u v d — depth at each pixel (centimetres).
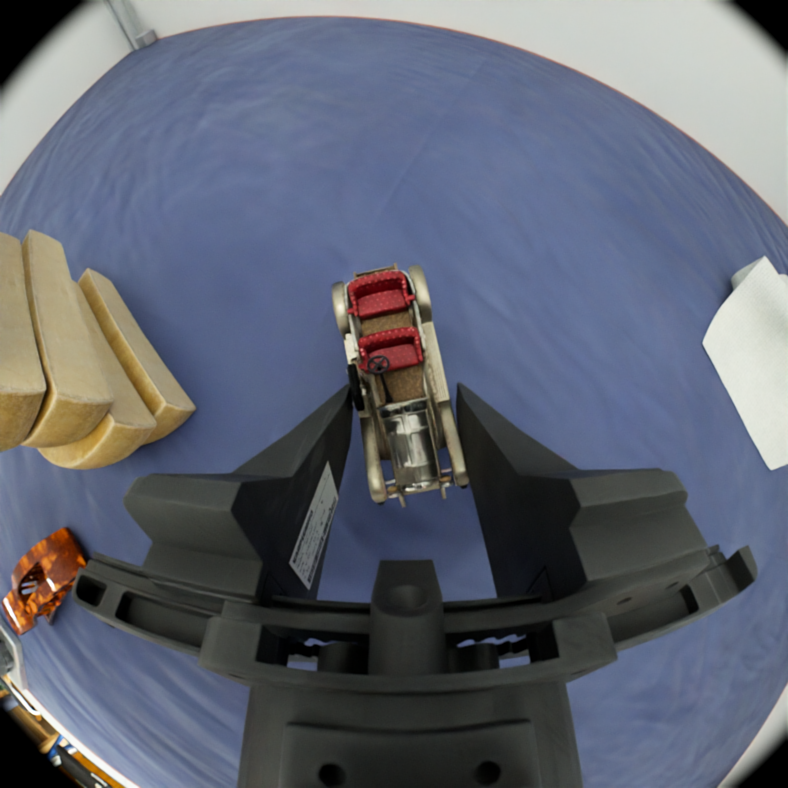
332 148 19.5
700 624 15.0
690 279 19.2
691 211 20.7
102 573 5.4
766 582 15.5
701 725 12.9
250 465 7.6
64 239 17.9
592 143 21.1
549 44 22.1
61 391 7.4
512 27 21.6
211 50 23.1
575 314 18.1
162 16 21.0
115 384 12.0
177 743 12.0
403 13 23.2
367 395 12.6
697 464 16.9
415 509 16.0
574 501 5.0
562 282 18.4
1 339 5.8
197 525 5.1
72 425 8.4
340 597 15.1
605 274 18.7
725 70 13.0
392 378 12.0
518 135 20.6
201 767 11.6
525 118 21.1
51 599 11.2
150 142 19.8
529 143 20.4
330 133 19.8
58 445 9.0
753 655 14.1
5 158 16.8
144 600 5.5
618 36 17.1
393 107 20.6
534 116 21.2
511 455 8.1
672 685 14.1
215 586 5.1
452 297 17.9
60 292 9.8
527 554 6.9
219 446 16.1
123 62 24.3
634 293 18.6
